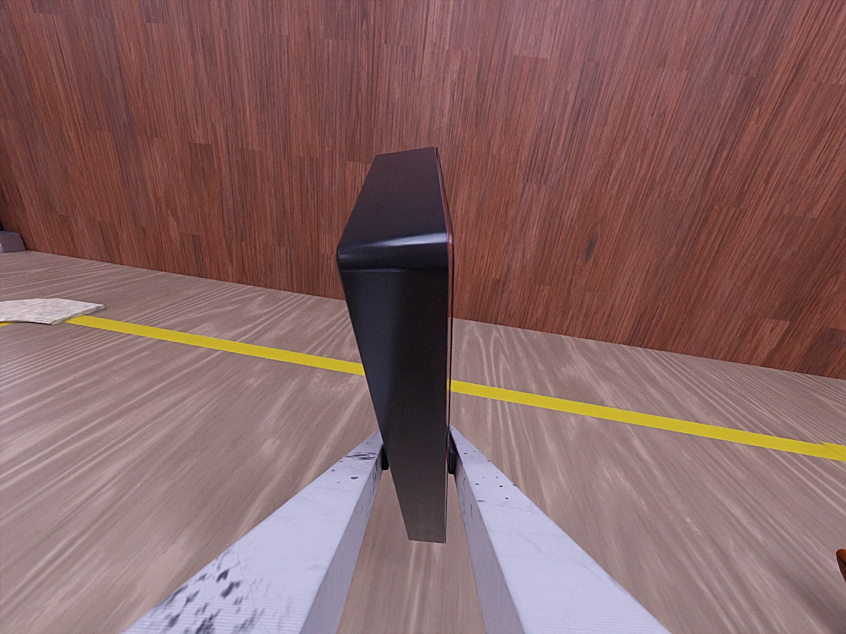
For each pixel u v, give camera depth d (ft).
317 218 1.820
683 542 0.737
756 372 1.703
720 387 1.489
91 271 1.934
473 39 1.428
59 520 0.623
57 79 1.735
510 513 0.190
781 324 1.689
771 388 1.544
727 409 1.312
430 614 0.554
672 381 1.488
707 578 0.667
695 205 1.545
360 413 1.020
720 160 1.466
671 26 1.324
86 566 0.559
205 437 0.856
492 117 1.526
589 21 1.353
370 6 1.435
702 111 1.411
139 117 1.749
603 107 1.454
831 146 1.395
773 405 1.389
